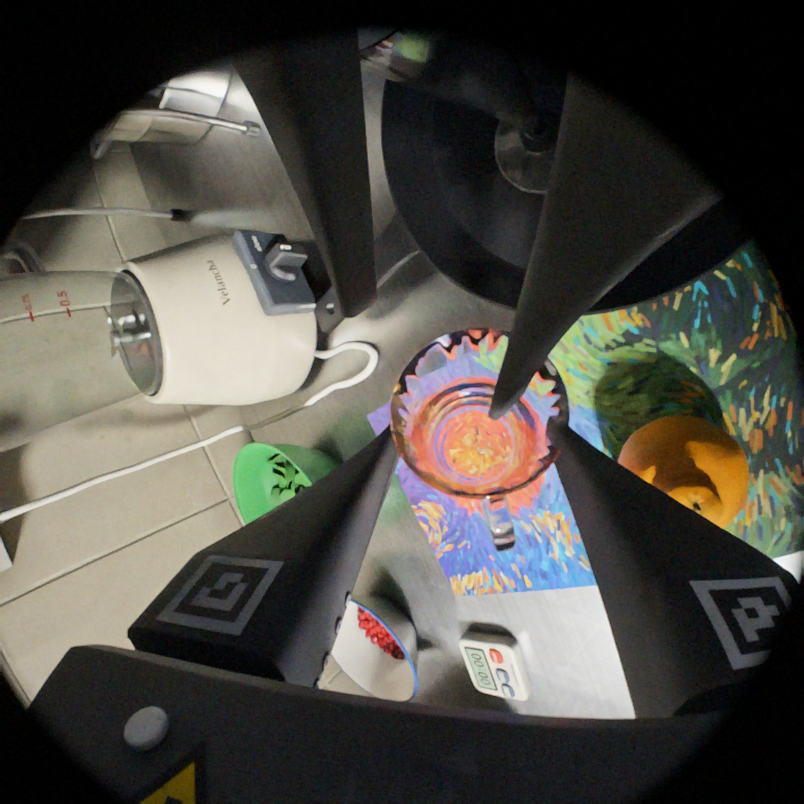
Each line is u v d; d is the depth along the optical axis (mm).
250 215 385
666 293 172
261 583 70
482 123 217
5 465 342
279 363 350
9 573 320
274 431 490
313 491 103
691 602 54
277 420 467
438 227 249
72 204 445
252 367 335
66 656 54
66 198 439
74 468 389
